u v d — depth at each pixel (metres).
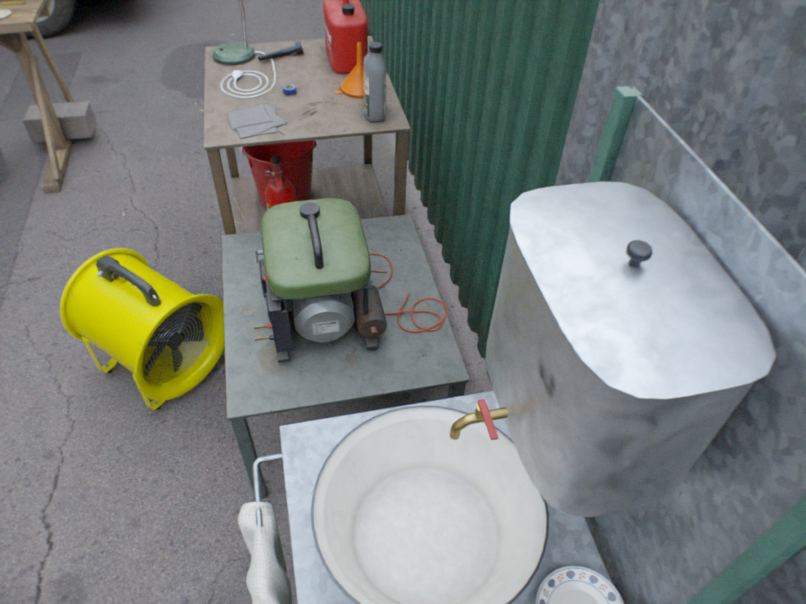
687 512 0.781
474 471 1.074
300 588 0.961
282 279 1.483
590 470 0.642
